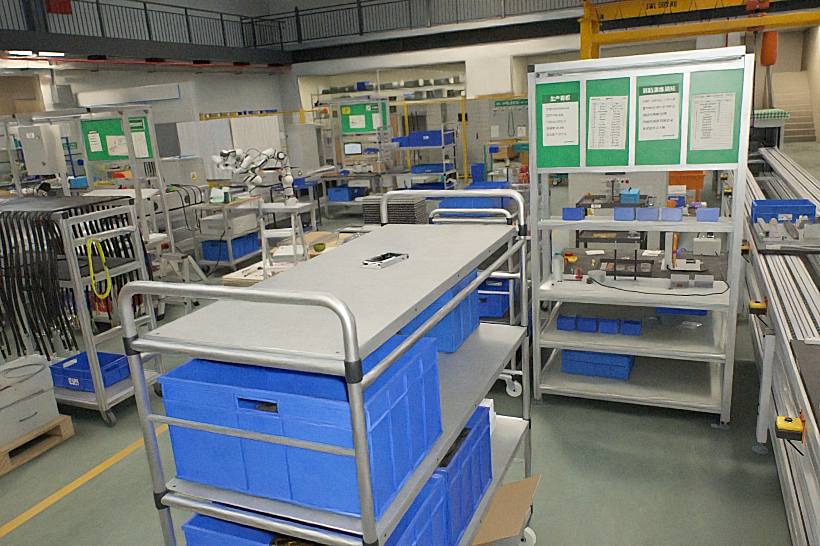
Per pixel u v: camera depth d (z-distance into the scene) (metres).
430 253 2.039
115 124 6.310
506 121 13.804
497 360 2.183
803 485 2.208
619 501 2.967
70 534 3.010
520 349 4.377
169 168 10.249
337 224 10.574
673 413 3.727
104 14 17.545
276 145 12.725
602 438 3.514
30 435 3.732
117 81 16.412
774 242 4.360
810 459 2.113
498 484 2.190
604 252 4.467
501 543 2.476
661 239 5.048
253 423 1.441
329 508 1.410
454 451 2.014
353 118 11.261
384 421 1.393
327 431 1.361
